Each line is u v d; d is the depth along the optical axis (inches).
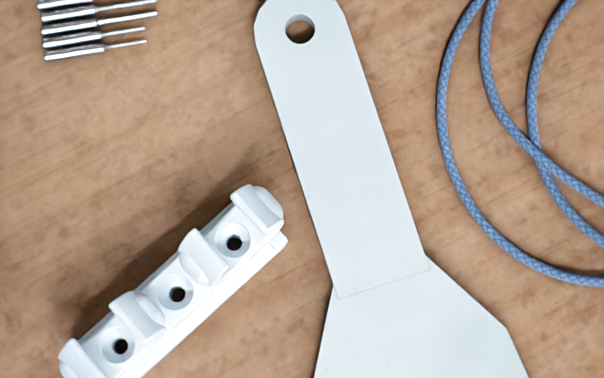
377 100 17.67
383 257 17.09
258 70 17.72
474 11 17.72
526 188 17.51
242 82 17.69
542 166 17.40
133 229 17.39
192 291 16.82
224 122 17.61
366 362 16.94
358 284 17.03
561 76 17.73
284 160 17.54
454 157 17.56
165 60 17.73
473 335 17.00
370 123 17.34
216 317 17.23
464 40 17.80
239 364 17.15
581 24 17.84
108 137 17.57
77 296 17.26
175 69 17.71
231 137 17.58
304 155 17.27
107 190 17.47
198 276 16.12
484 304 17.28
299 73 17.43
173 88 17.67
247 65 17.73
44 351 17.16
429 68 17.74
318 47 17.49
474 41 17.80
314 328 17.22
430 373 16.94
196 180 17.50
